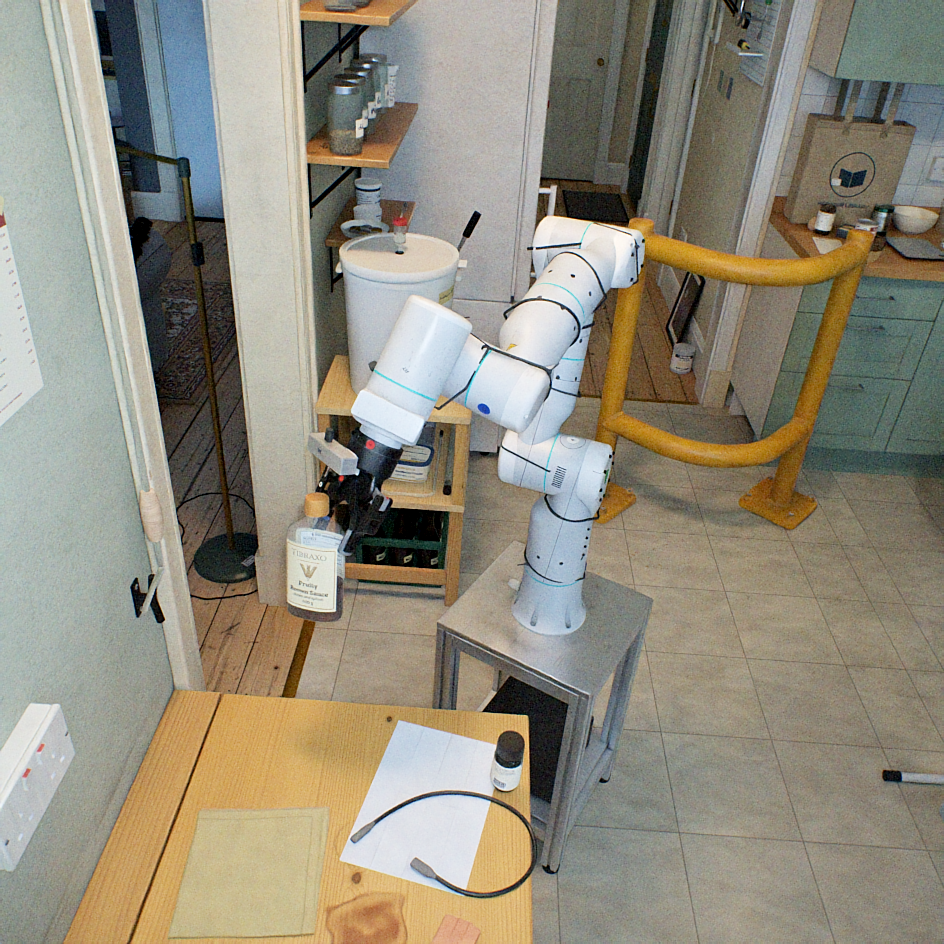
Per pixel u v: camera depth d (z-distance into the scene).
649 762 2.232
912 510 3.300
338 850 1.172
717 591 2.826
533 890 1.919
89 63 0.927
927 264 2.971
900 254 3.048
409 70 2.638
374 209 2.578
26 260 0.860
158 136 5.377
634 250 1.419
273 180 1.918
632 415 3.803
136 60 5.153
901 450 3.359
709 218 4.192
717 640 2.631
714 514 3.197
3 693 0.875
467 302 3.053
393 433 1.125
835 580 2.912
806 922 1.895
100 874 1.123
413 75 2.645
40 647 0.945
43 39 0.863
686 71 5.312
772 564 2.965
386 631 2.577
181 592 1.351
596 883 1.942
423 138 2.748
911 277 2.932
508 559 1.934
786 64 3.125
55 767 0.929
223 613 2.600
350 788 1.255
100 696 1.113
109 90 6.493
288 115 1.850
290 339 2.134
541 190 2.860
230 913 1.089
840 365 3.166
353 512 1.170
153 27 5.034
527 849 1.191
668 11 5.716
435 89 2.665
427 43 2.594
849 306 2.781
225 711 1.359
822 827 2.100
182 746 1.299
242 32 1.754
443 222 2.896
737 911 1.907
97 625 1.089
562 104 6.827
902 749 2.318
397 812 1.226
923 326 3.069
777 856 2.027
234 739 1.315
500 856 1.179
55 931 1.032
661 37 5.859
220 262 5.080
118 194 1.019
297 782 1.258
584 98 6.806
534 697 2.069
